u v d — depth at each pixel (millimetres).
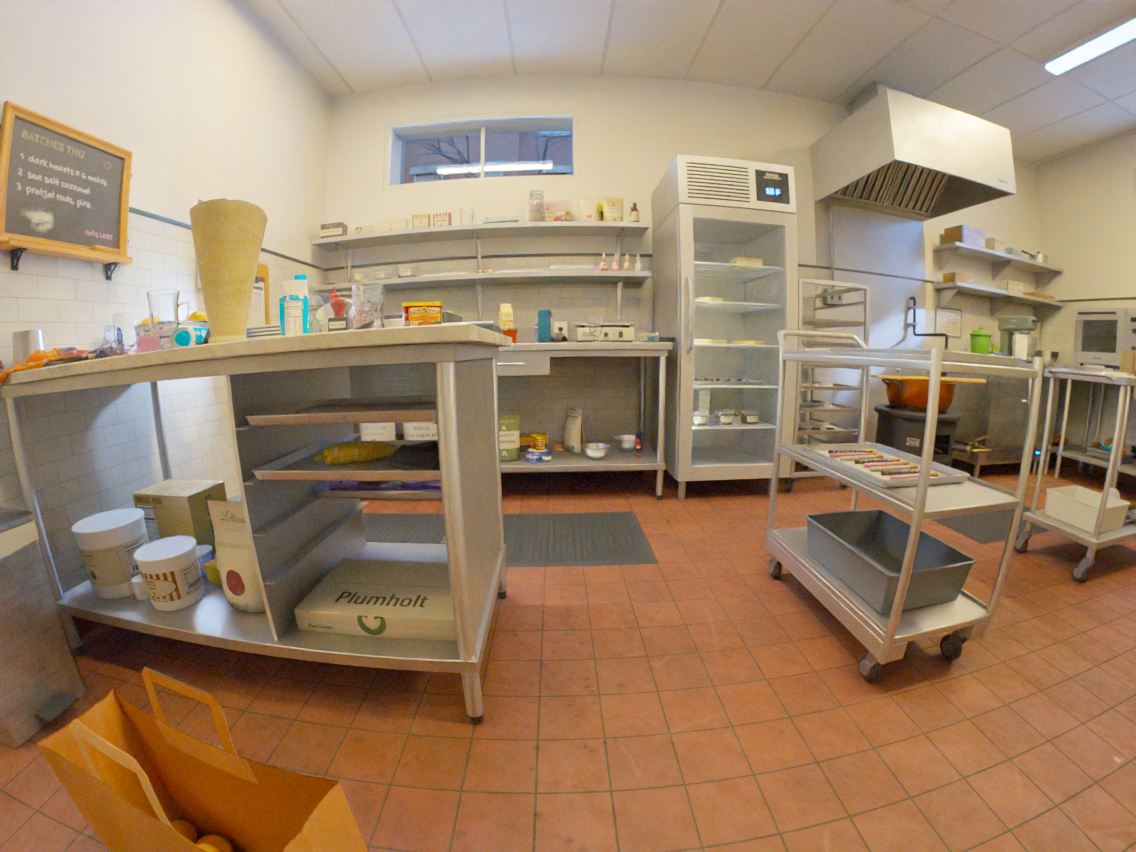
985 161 1974
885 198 2758
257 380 926
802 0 1743
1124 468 1972
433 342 759
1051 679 821
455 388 838
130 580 1037
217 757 431
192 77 1398
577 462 2649
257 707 940
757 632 1305
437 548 1524
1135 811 397
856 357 1076
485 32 2213
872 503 2393
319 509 1214
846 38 1981
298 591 1065
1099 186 2206
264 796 436
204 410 1813
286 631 985
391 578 1178
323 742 867
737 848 622
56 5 681
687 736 919
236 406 850
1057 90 1750
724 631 1328
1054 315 2926
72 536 1071
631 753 881
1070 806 479
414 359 809
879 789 681
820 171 2769
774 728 909
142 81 1142
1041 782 558
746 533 2092
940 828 553
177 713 856
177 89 1335
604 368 3145
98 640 1053
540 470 2583
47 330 972
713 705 1012
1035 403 806
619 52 2453
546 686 1117
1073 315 2719
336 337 750
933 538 1149
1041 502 2127
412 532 2161
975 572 1470
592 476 3171
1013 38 1495
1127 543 1419
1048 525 1395
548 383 3159
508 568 1810
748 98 2773
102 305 1193
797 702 982
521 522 2307
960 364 788
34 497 876
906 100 1918
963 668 969
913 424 2498
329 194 2868
